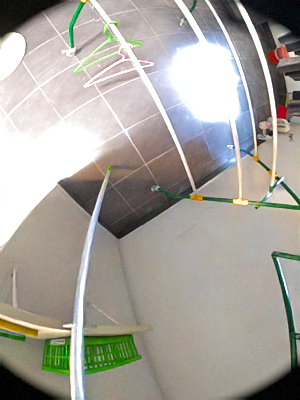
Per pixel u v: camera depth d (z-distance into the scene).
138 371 0.226
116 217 1.063
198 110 0.822
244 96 0.841
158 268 0.709
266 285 0.358
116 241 1.026
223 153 1.096
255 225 0.591
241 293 0.397
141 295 0.612
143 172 0.949
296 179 0.591
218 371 0.183
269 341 0.186
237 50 0.558
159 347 0.351
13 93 0.369
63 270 0.381
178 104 0.763
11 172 0.597
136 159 0.884
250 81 0.762
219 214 0.785
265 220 0.572
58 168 0.727
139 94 0.661
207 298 0.458
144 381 0.192
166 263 0.712
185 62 0.593
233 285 0.443
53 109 0.538
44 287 0.265
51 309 0.230
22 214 0.755
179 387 0.171
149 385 0.181
